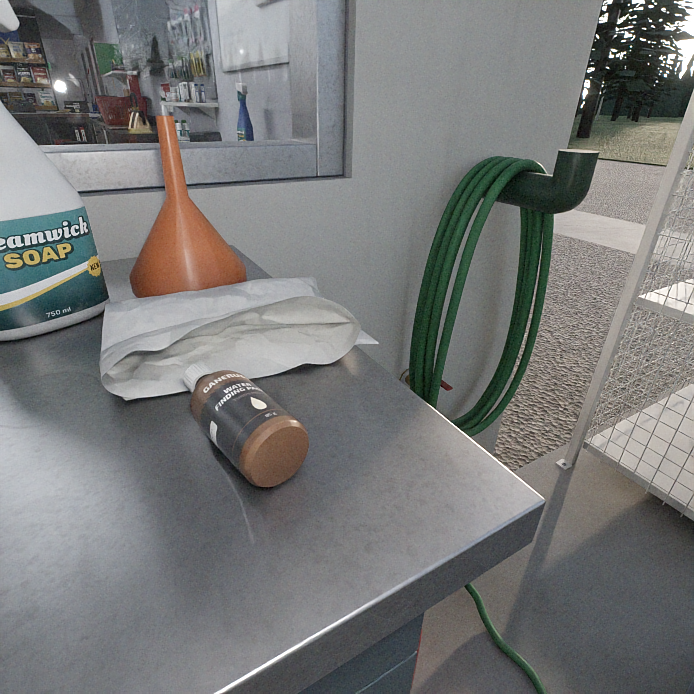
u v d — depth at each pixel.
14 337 0.370
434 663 0.988
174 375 0.324
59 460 0.251
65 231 0.370
